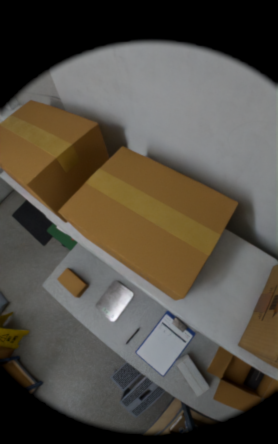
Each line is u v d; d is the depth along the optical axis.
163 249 0.306
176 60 0.251
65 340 1.822
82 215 0.338
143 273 0.323
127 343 1.017
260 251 0.440
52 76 0.434
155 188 0.356
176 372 0.955
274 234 0.451
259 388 0.843
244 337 0.352
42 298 2.004
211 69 0.235
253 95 0.232
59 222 0.495
